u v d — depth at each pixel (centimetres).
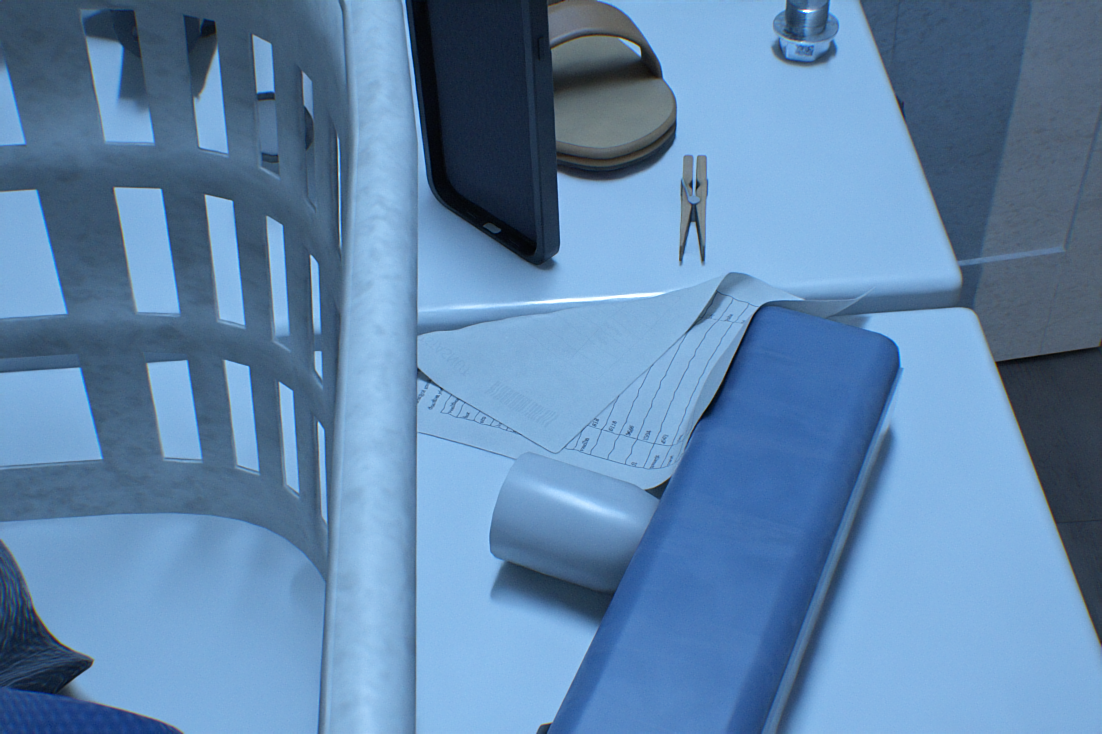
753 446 58.3
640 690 50.8
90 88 51.8
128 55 88.6
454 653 58.4
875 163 78.6
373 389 29.0
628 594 53.7
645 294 72.4
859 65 84.9
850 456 58.1
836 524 56.4
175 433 67.2
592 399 67.4
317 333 72.3
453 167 76.4
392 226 32.6
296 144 49.3
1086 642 57.6
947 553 60.8
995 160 179.2
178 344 58.3
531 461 59.3
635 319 70.4
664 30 88.2
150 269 75.1
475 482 64.4
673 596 53.5
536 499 58.0
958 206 183.3
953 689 56.4
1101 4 165.9
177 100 51.6
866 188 77.2
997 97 172.6
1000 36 166.7
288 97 48.5
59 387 69.5
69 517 64.0
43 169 53.8
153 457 62.0
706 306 72.1
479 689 57.2
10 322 57.8
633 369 68.6
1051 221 187.6
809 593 54.2
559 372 68.7
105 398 60.2
